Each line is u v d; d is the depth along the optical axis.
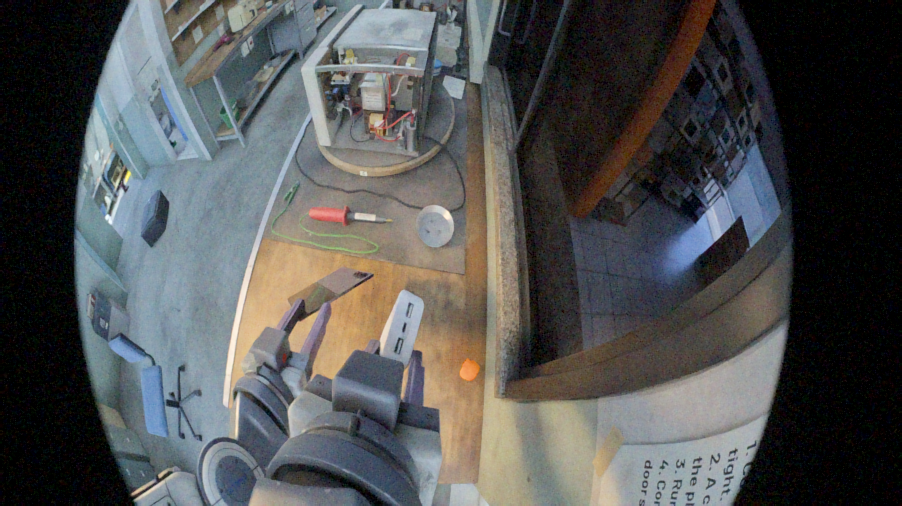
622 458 0.115
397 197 0.710
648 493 0.070
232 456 0.090
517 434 0.327
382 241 0.652
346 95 0.661
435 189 0.736
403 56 0.572
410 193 0.721
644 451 0.094
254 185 1.716
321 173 0.718
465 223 0.702
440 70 1.018
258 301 0.542
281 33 2.217
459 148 0.817
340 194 0.694
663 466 0.069
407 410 0.120
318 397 0.105
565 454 0.197
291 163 0.724
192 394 0.895
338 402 0.092
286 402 0.172
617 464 0.117
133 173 1.382
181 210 1.504
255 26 1.424
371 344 0.217
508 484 0.307
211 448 0.079
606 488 0.118
